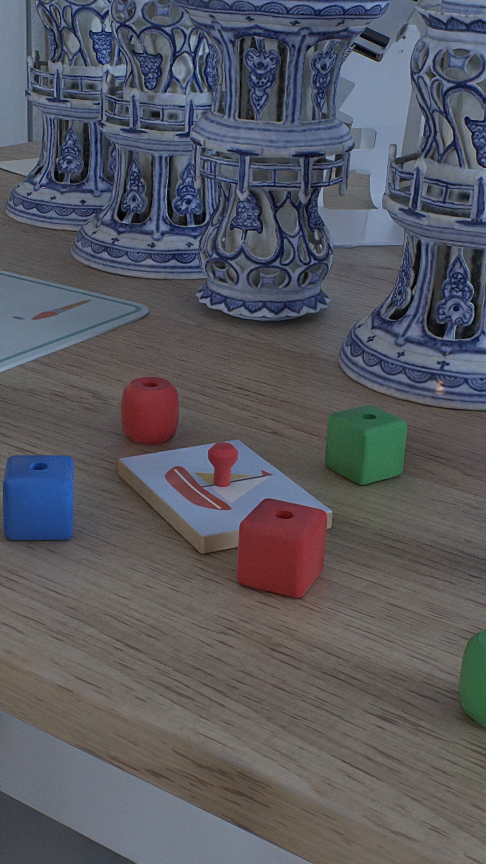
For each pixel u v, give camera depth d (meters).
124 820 0.499
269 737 0.390
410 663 0.431
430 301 0.668
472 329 0.676
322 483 0.561
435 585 0.482
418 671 0.427
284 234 0.746
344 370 0.693
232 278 0.775
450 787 0.372
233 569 0.486
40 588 0.466
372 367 0.672
